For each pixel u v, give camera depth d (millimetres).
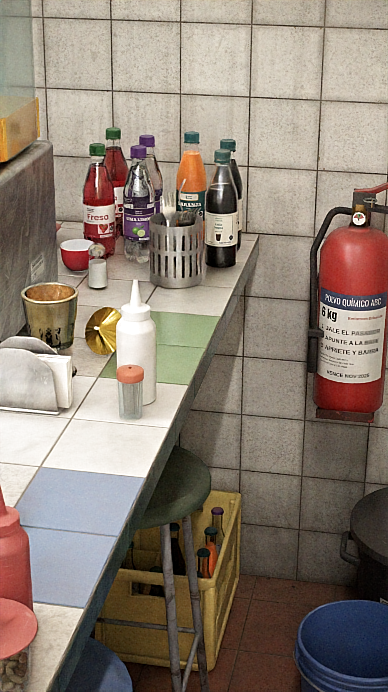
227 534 2630
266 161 2492
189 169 2427
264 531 2857
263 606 2796
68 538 1428
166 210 2267
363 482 2751
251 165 2502
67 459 1612
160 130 2511
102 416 1734
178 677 2120
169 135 2511
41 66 2506
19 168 1916
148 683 2535
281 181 2503
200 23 2405
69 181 2597
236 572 2859
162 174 2549
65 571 1363
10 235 1895
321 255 2425
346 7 2336
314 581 2886
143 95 2488
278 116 2449
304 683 2261
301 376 2674
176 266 2217
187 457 2156
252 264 2480
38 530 1444
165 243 2300
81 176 2587
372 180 2464
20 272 1960
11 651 1115
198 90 2460
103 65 2479
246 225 2557
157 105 2490
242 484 2817
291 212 2526
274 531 2852
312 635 2348
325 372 2491
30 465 1598
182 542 2880
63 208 2625
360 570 2507
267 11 2369
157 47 2441
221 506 2818
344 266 2376
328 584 2882
